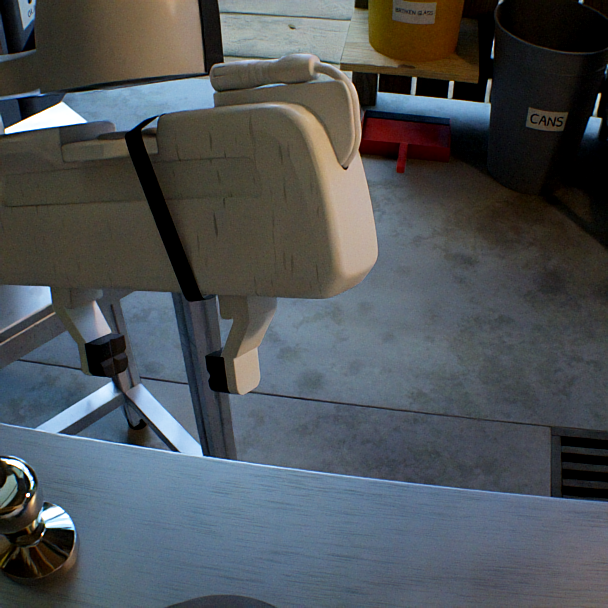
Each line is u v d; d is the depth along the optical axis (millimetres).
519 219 2055
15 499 441
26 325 852
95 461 555
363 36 2049
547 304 1859
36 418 1660
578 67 1788
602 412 1653
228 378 348
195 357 1103
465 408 1669
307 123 292
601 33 1911
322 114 300
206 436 1277
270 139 297
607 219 2057
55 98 2399
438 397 1689
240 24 2754
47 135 347
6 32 2055
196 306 1031
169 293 1895
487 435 1623
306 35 2691
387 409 1676
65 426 1483
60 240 363
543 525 516
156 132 322
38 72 329
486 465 1576
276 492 538
